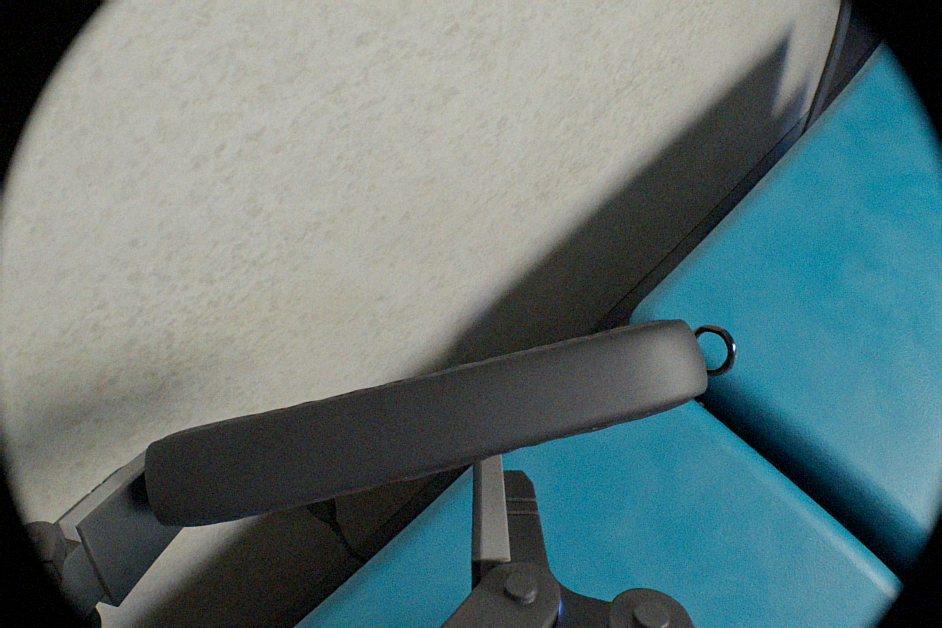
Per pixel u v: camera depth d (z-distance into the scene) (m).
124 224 0.225
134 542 0.085
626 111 0.476
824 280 0.312
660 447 0.293
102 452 0.301
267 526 0.528
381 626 0.285
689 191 0.753
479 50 0.308
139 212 0.227
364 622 0.289
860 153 0.351
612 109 0.457
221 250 0.276
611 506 0.285
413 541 0.308
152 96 0.197
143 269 0.248
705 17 0.457
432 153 0.341
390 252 0.379
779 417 0.283
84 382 0.261
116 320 0.254
